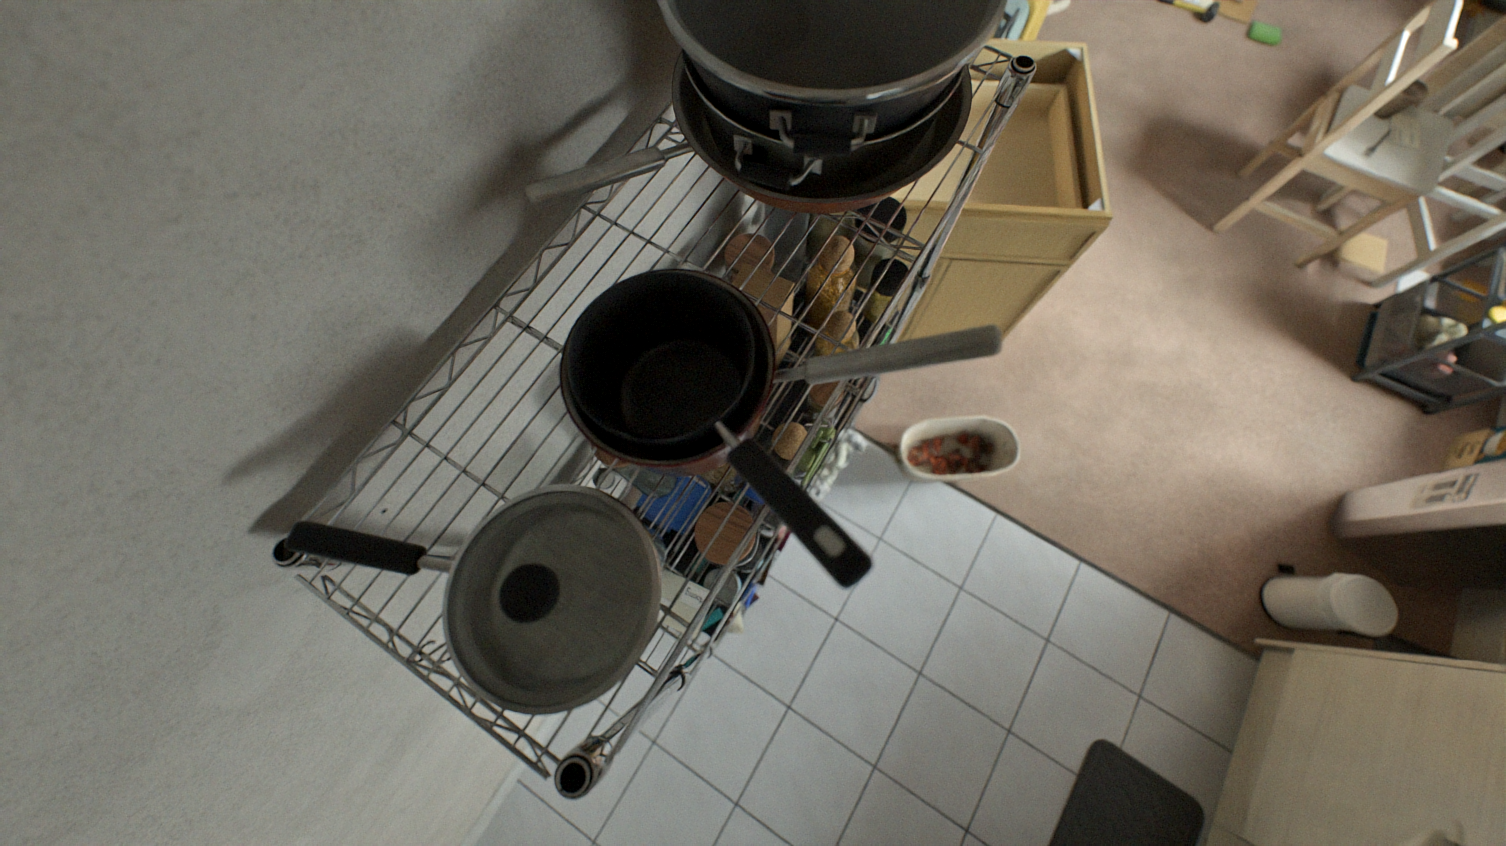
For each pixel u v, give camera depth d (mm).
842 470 1962
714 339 469
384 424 472
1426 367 1870
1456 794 1115
